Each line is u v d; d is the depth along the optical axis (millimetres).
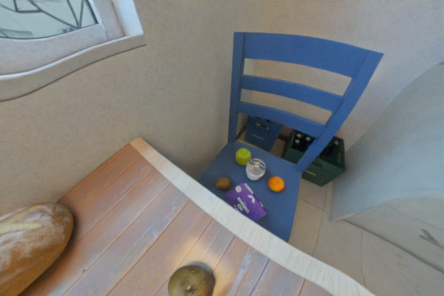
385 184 394
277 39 314
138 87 314
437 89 335
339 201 689
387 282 438
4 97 128
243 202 422
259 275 136
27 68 178
